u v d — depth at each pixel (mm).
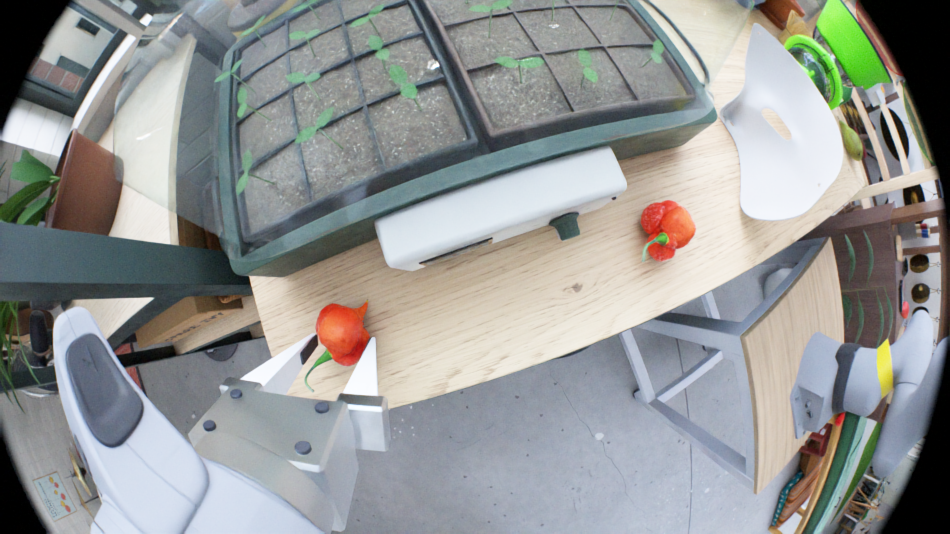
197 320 512
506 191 179
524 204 178
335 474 100
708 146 224
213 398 1163
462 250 198
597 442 1065
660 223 199
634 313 228
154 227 192
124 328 210
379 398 143
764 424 338
